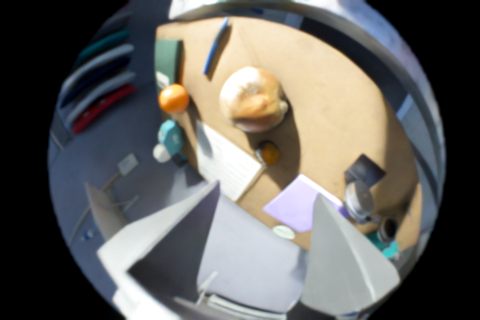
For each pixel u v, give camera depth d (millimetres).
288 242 495
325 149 156
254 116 131
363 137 106
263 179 291
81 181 196
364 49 170
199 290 251
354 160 132
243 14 442
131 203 350
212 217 73
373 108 77
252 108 125
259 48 113
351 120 107
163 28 121
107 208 205
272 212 358
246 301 263
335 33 211
